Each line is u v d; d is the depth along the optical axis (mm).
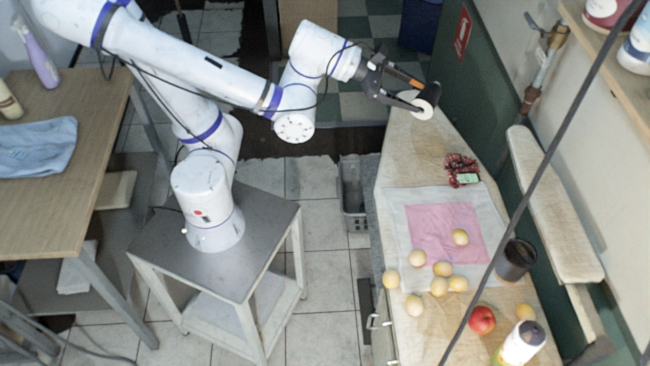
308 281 2264
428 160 1536
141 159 2210
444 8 2363
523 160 1308
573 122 1268
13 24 1573
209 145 1415
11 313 1734
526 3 1501
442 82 2455
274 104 1137
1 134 1623
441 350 1147
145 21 1174
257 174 2686
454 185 1463
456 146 1575
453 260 1301
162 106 1327
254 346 1694
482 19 1873
